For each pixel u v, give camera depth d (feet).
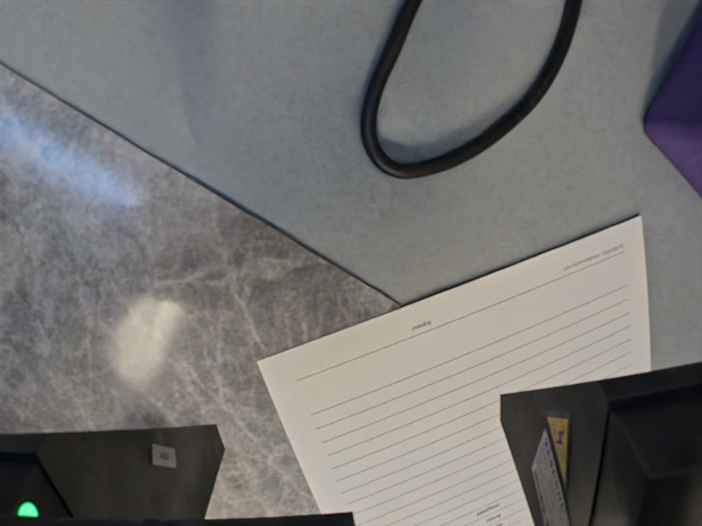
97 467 0.318
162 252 0.715
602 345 0.946
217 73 0.673
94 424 0.756
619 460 0.233
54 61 0.615
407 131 0.757
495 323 0.873
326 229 0.768
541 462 0.379
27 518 0.208
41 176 0.646
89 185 0.666
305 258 0.767
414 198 0.787
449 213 0.807
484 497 0.978
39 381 0.717
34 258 0.672
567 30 0.750
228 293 0.753
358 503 0.909
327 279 0.783
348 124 0.734
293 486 0.868
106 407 0.753
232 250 0.738
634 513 0.216
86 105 0.642
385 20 0.705
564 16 0.758
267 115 0.704
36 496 0.252
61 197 0.660
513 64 0.766
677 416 0.229
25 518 0.208
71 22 0.606
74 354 0.721
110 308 0.717
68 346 0.715
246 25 0.664
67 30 0.608
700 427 0.219
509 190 0.821
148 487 0.381
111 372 0.741
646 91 0.834
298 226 0.757
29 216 0.655
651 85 0.833
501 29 0.747
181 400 0.779
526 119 0.795
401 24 0.691
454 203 0.804
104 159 0.662
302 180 0.740
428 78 0.742
